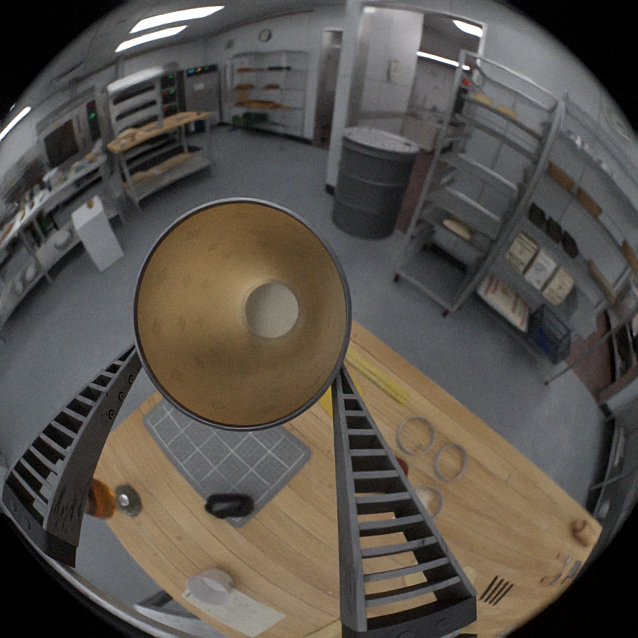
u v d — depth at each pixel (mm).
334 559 318
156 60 2345
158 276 101
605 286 828
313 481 411
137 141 1681
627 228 578
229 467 409
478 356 1618
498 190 953
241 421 97
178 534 311
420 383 535
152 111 2906
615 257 803
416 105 6477
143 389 1314
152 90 2509
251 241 143
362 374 539
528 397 1434
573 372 1560
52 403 1088
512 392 1460
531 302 1699
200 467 400
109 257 1814
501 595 171
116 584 435
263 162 3092
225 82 3459
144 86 2307
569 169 831
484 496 379
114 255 1852
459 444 455
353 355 561
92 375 1295
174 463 395
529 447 1209
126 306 1638
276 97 3238
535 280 1284
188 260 119
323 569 304
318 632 190
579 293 1252
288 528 354
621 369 1356
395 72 1692
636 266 511
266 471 413
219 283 162
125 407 1228
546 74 405
